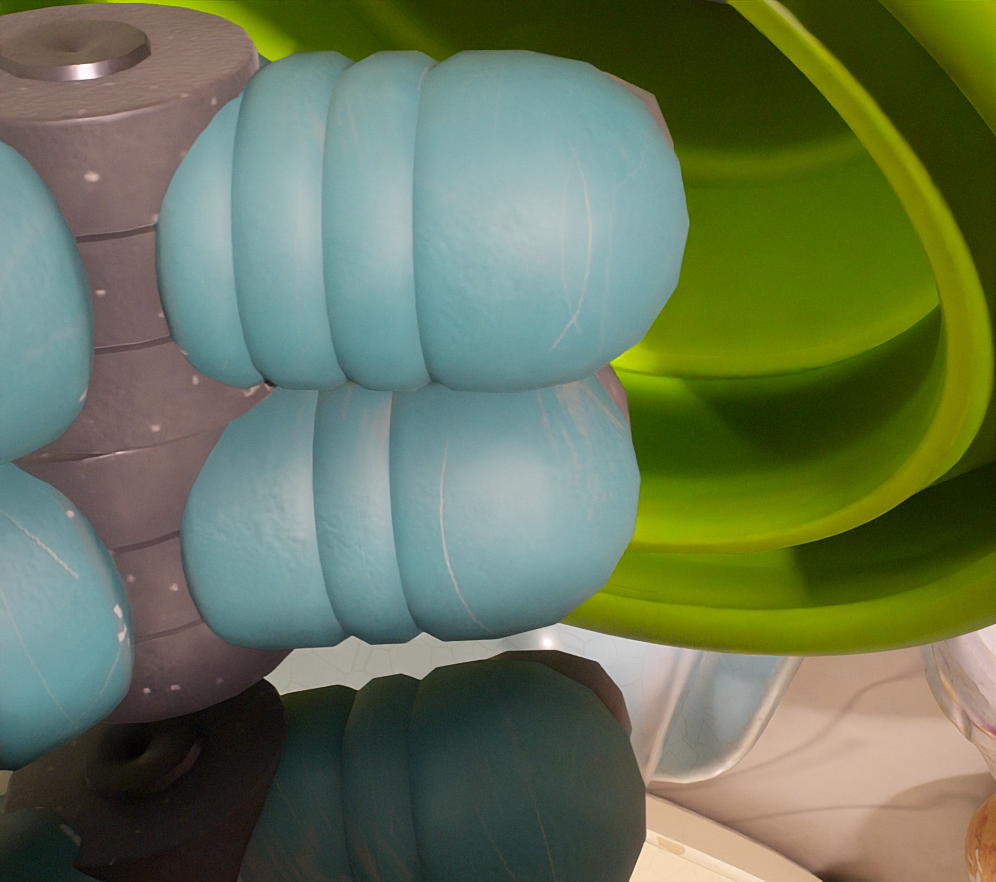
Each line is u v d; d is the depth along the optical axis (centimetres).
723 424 18.3
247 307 7.2
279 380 7.6
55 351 7.0
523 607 8.6
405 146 7.1
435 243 7.0
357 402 8.5
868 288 17.8
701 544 17.7
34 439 7.3
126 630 8.5
